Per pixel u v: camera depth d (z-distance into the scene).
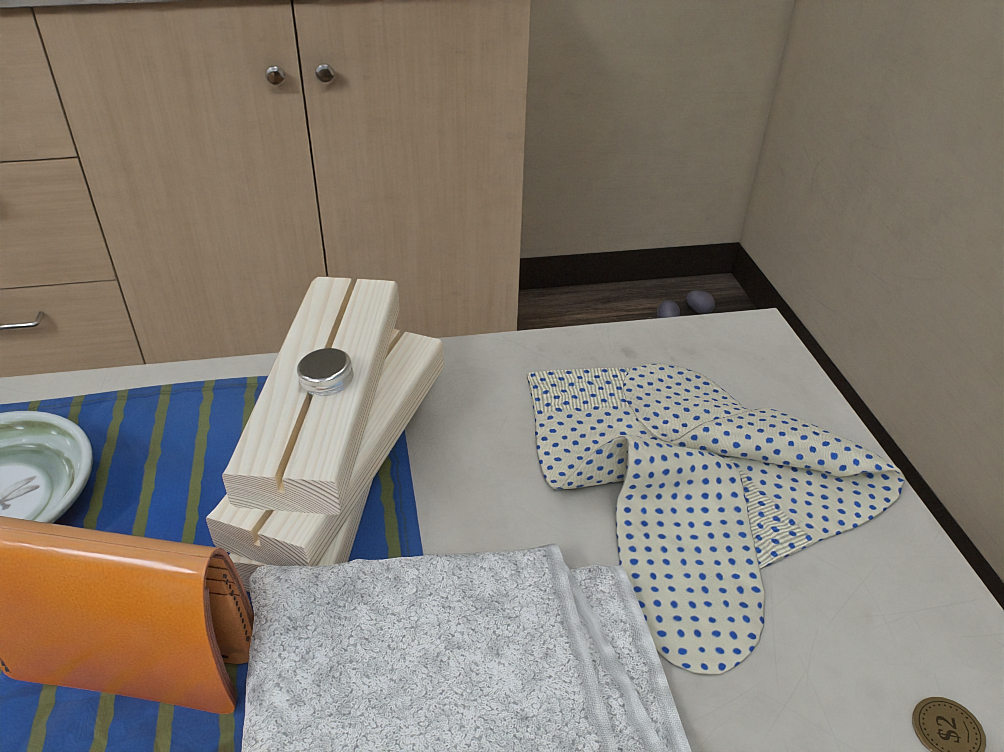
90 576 0.276
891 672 0.340
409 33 1.376
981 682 0.337
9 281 1.530
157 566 0.273
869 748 0.314
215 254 1.572
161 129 1.403
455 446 0.439
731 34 1.865
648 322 0.532
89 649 0.297
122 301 1.600
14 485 0.397
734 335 0.523
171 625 0.278
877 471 0.406
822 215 1.819
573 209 2.085
